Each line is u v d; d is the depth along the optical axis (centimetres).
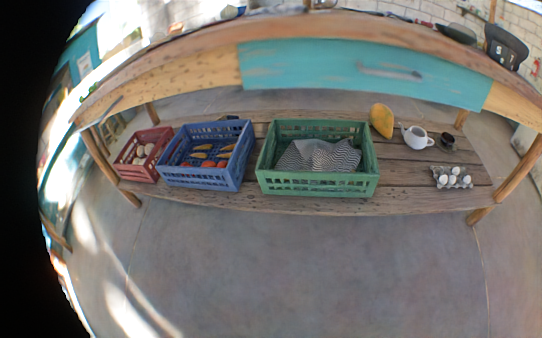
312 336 56.5
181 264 70.2
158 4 118.9
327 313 64.1
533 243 71.6
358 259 81.1
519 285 54.6
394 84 33.4
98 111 30.0
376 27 21.5
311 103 165.5
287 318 61.6
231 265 75.1
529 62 110.9
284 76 32.9
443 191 74.2
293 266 78.0
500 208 96.4
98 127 113.2
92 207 73.2
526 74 126.6
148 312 44.8
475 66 23.0
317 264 79.2
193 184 67.4
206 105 167.9
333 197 71.5
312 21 21.2
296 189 68.3
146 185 68.8
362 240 87.4
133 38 156.0
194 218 88.8
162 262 67.9
